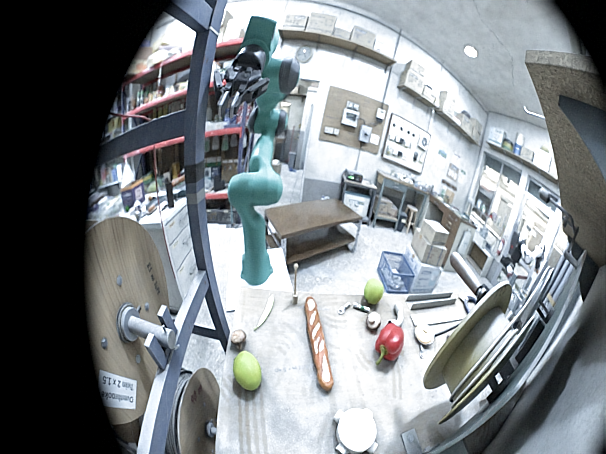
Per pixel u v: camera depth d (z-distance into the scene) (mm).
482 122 3191
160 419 65
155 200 627
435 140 3282
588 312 148
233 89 174
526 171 2305
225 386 258
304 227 1752
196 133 151
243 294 459
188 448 175
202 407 319
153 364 123
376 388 398
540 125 1623
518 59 893
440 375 304
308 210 2077
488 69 1625
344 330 504
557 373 183
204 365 813
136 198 448
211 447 293
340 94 2422
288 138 5762
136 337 83
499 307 258
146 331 91
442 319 646
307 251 1992
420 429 331
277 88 326
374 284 585
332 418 316
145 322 95
